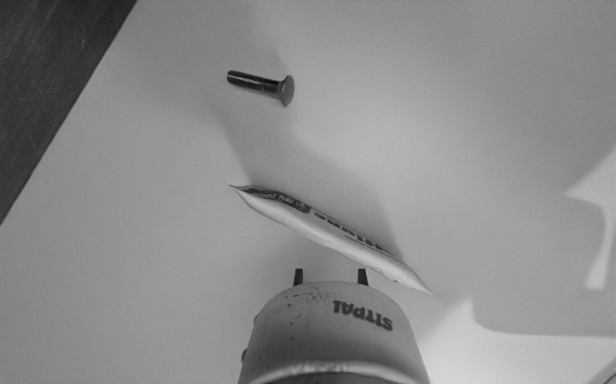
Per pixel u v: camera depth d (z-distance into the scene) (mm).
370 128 230
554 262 234
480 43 215
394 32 218
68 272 267
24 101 209
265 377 79
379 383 73
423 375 97
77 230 261
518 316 243
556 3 208
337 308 110
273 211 183
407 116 226
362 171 235
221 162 242
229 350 267
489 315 244
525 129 221
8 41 177
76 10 197
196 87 235
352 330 101
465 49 217
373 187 236
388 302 123
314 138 234
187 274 259
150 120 241
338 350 93
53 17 188
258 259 252
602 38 209
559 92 216
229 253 253
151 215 253
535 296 239
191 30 229
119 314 270
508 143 224
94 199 255
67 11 193
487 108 221
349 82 226
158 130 242
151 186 250
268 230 248
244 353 115
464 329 248
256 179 242
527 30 212
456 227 236
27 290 273
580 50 211
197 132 240
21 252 268
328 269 249
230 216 248
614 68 211
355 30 220
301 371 76
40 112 225
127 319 270
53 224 261
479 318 245
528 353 247
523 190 228
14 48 182
